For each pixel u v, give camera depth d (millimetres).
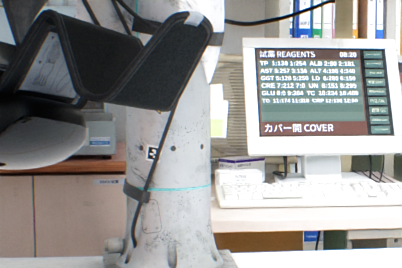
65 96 572
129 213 1513
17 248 3334
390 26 2819
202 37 530
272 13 3846
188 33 520
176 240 1491
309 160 2573
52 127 547
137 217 1483
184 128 1482
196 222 1509
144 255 1489
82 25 530
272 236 2480
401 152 2540
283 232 2481
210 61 1498
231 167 2586
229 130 2815
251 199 2254
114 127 3399
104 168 3350
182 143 1482
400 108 2578
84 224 3378
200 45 534
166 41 512
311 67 2571
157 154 1463
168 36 511
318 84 2558
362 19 3899
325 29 3789
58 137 555
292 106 2522
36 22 519
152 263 1483
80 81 509
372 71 2602
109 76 532
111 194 3388
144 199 1480
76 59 514
